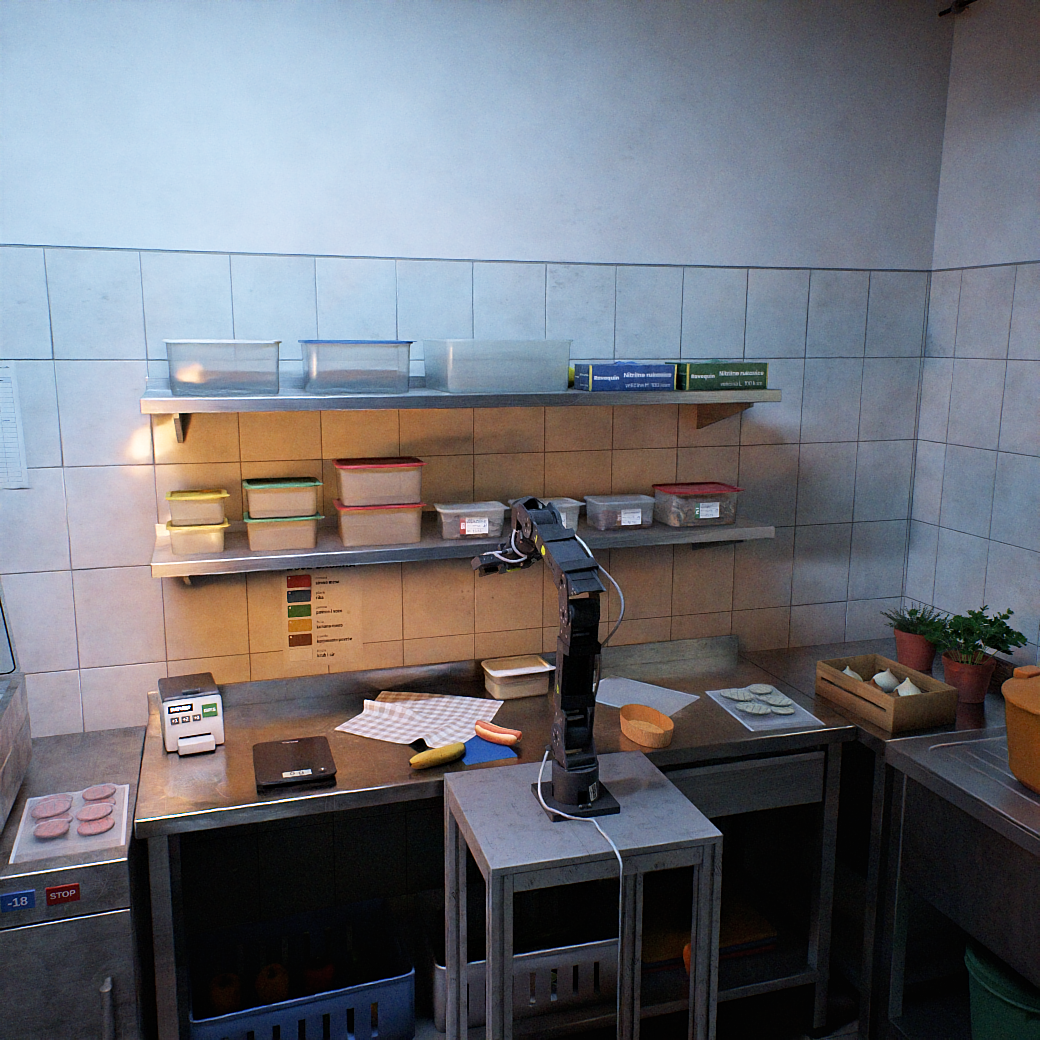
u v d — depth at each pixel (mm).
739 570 3020
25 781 2248
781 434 2979
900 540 3177
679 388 2575
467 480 2711
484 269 2622
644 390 2513
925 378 3079
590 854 1806
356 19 2422
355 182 2486
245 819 2069
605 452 2819
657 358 2816
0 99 2233
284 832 2733
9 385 2336
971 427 2908
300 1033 2385
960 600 2986
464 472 2704
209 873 2690
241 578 2576
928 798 2306
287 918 2566
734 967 2645
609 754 2229
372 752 2324
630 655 2937
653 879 3060
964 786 2174
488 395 2352
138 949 2055
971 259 2878
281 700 2645
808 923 2844
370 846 2817
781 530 3039
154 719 2522
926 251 3015
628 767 2163
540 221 2644
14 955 1889
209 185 2388
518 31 2541
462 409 2671
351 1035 2377
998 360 2800
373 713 2550
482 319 2644
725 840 3103
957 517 2979
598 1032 2693
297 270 2482
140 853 2198
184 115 2346
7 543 2396
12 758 2105
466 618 2782
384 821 2817
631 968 2314
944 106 2945
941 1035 2437
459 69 2514
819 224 2892
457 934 2171
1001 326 2784
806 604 3116
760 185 2815
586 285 2714
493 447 2716
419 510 2685
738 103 2752
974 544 2921
